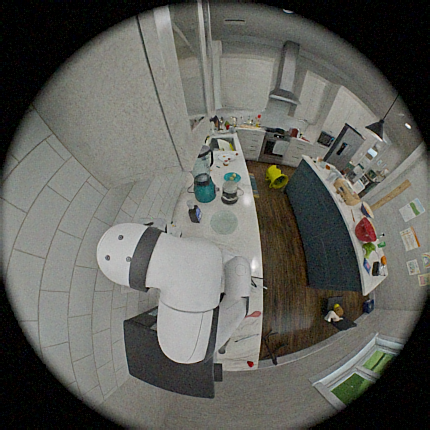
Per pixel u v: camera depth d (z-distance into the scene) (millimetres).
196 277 88
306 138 1736
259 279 472
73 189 103
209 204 711
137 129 94
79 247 125
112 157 124
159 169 172
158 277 73
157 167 167
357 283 365
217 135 1456
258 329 346
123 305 228
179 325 64
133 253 66
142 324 147
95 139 78
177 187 733
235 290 222
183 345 55
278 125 1798
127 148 118
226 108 1627
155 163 158
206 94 203
